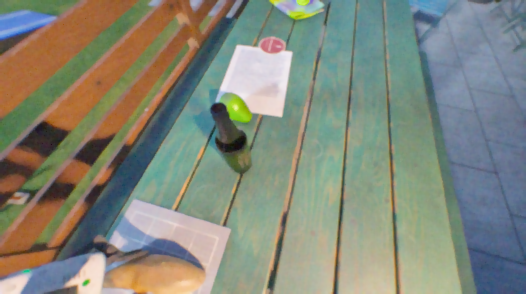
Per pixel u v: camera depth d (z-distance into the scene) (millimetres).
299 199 361
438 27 1916
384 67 541
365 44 591
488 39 1831
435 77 1569
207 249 317
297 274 304
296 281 300
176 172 383
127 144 874
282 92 490
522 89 1517
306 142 420
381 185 376
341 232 336
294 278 301
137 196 359
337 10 682
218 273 303
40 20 1701
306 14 647
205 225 334
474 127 1334
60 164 1159
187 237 325
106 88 711
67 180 659
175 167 388
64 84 1473
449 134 1303
